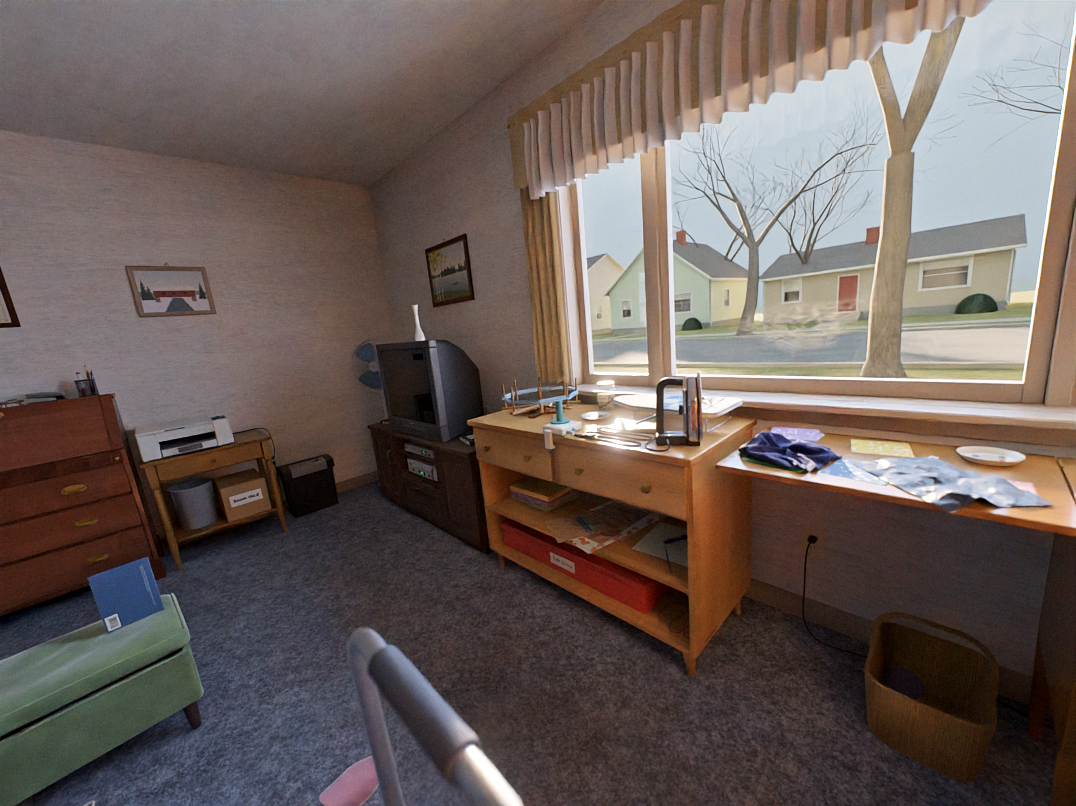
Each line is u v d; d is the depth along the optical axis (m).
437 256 2.815
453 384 2.269
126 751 1.293
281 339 2.995
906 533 1.287
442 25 1.670
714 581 1.344
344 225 3.227
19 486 1.931
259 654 1.651
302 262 3.047
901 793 0.987
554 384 2.272
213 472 2.783
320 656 1.608
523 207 2.112
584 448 1.425
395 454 2.719
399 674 0.392
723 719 1.206
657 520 1.688
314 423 3.193
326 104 2.137
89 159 2.287
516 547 1.983
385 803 0.575
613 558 1.458
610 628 1.602
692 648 1.291
